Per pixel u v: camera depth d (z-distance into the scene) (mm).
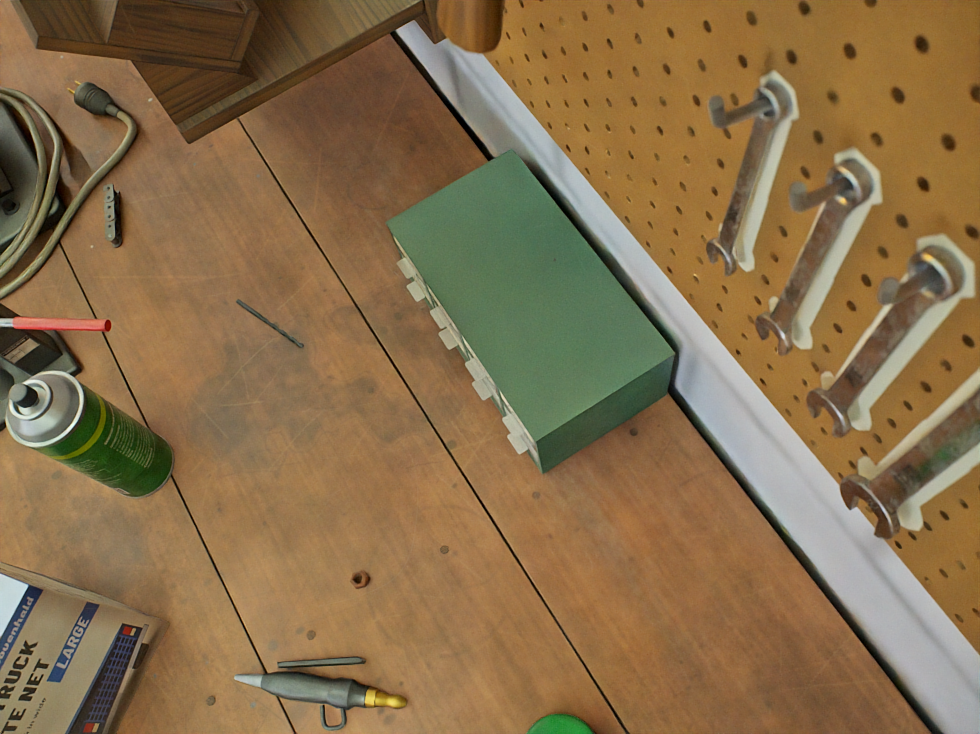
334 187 964
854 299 418
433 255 803
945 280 334
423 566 796
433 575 792
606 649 752
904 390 423
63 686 674
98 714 732
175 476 855
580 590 773
